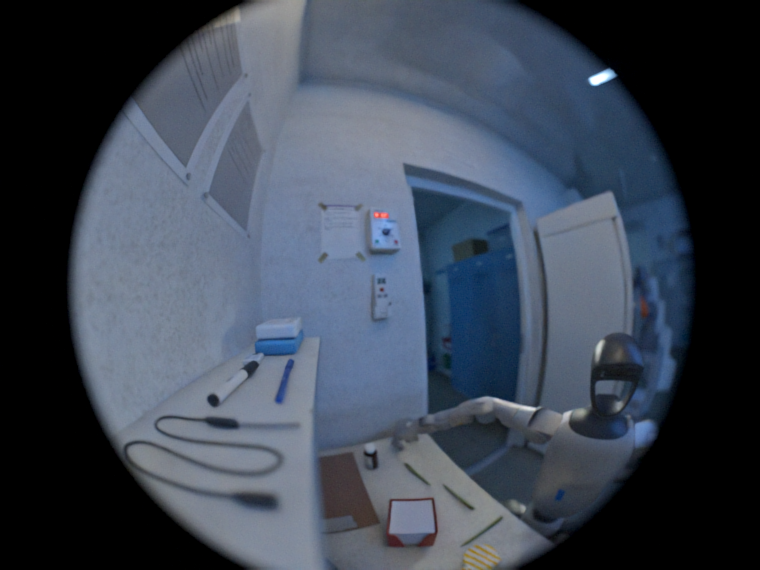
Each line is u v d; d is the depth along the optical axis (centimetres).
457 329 220.3
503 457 89.3
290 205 59.1
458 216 270.3
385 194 70.7
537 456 73.9
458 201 242.9
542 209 116.9
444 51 45.9
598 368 15.1
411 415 66.2
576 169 116.8
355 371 61.4
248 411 13.3
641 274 59.4
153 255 11.0
